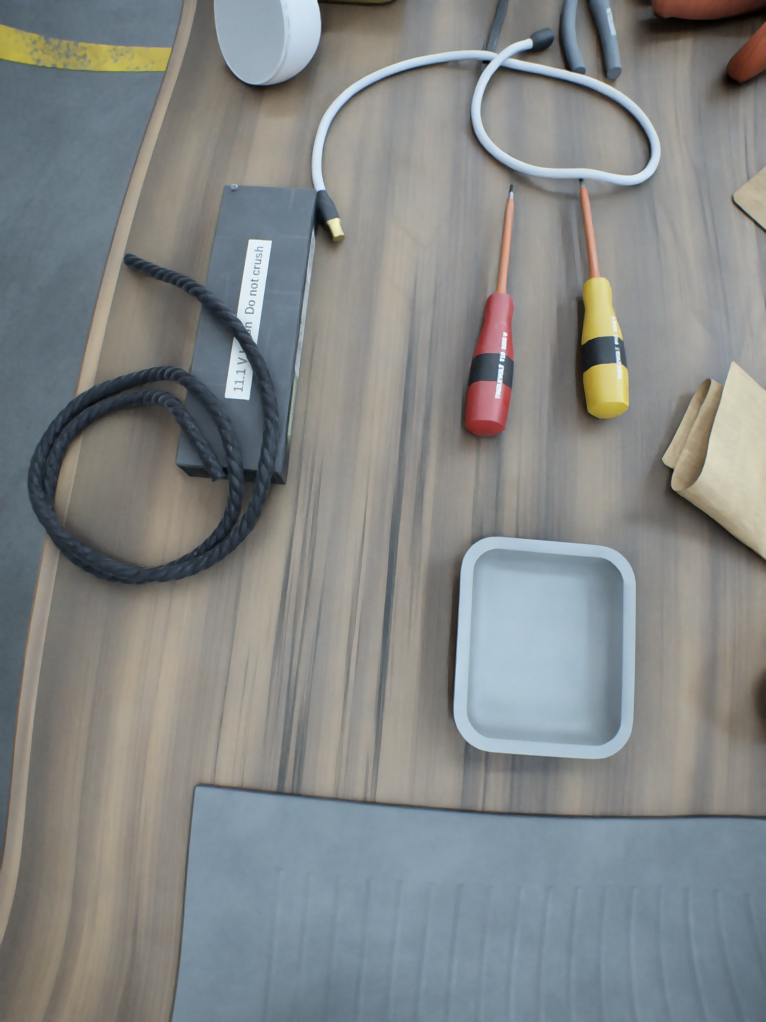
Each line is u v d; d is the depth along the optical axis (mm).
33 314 1443
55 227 1501
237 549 401
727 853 349
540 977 335
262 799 362
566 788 366
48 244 1489
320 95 485
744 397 397
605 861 350
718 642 384
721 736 370
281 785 368
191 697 380
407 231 453
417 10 511
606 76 492
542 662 379
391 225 454
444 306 439
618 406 395
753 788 362
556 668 378
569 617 385
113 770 370
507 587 390
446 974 336
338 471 412
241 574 397
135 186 466
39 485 396
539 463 412
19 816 363
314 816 359
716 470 374
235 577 397
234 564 398
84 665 385
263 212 422
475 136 474
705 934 339
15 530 1323
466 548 399
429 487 409
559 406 421
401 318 437
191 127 479
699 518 403
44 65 1633
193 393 381
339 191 462
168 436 419
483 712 371
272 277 410
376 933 343
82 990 340
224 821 359
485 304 439
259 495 372
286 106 483
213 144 474
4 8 1669
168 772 370
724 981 335
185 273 447
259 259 413
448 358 430
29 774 369
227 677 383
